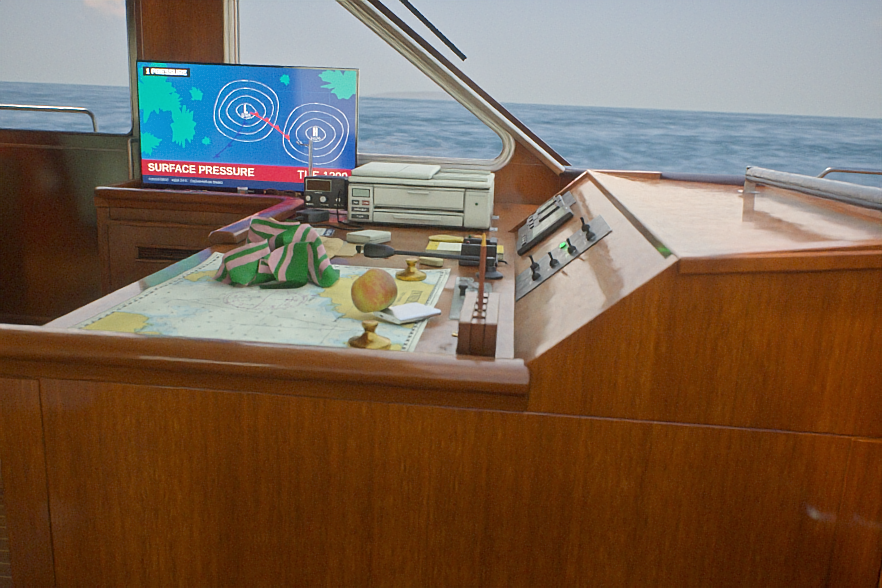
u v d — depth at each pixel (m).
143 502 1.072
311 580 1.077
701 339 0.952
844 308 0.928
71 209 3.038
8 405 1.054
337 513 1.050
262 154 2.647
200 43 2.780
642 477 0.999
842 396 0.952
